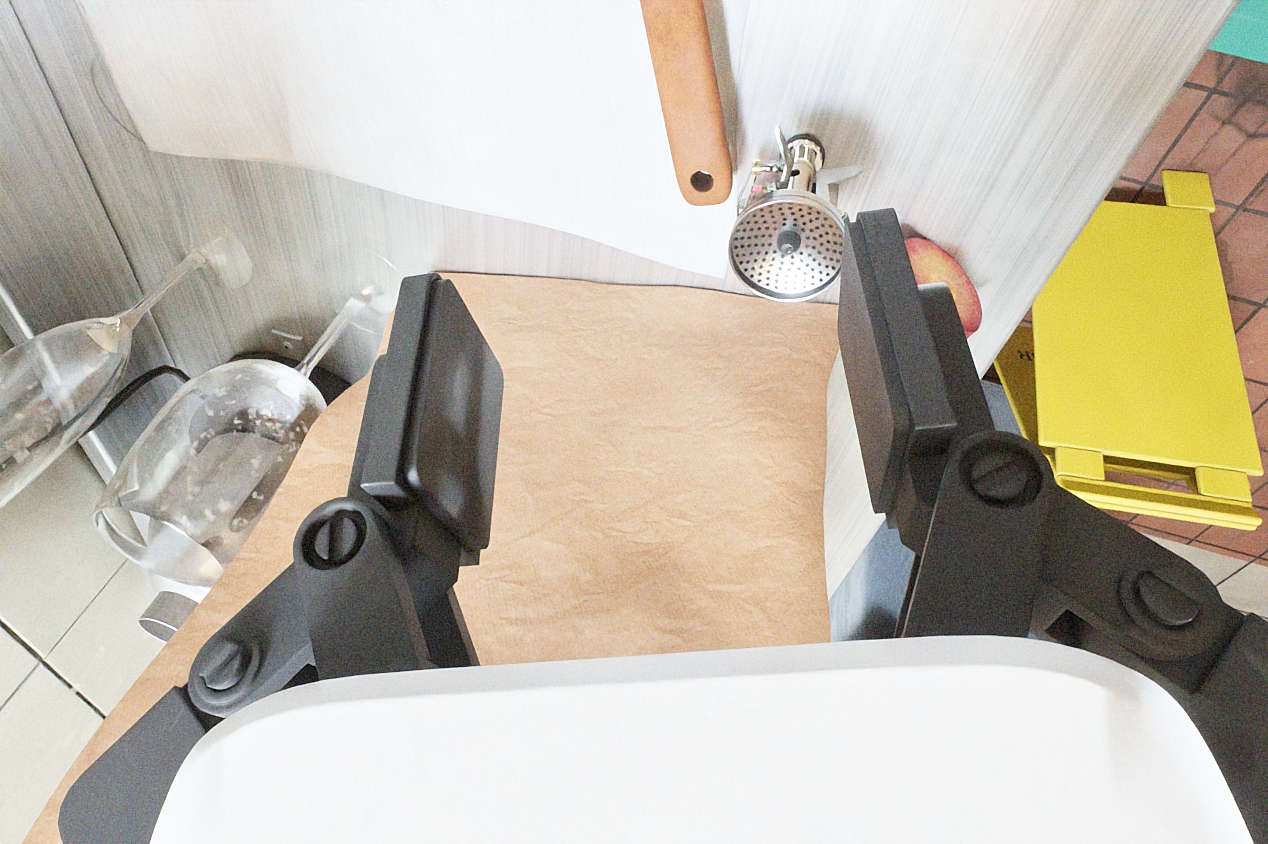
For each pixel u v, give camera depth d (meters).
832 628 1.162
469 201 0.425
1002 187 0.352
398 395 0.107
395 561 0.099
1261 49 1.007
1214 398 0.952
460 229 0.442
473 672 0.075
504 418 0.367
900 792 0.060
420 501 0.107
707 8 0.324
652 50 0.310
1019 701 0.063
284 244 0.482
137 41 0.399
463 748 0.068
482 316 0.426
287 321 0.535
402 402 0.106
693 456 0.342
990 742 0.061
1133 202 1.202
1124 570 0.085
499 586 0.302
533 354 0.395
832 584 0.616
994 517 0.086
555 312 0.419
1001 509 0.086
